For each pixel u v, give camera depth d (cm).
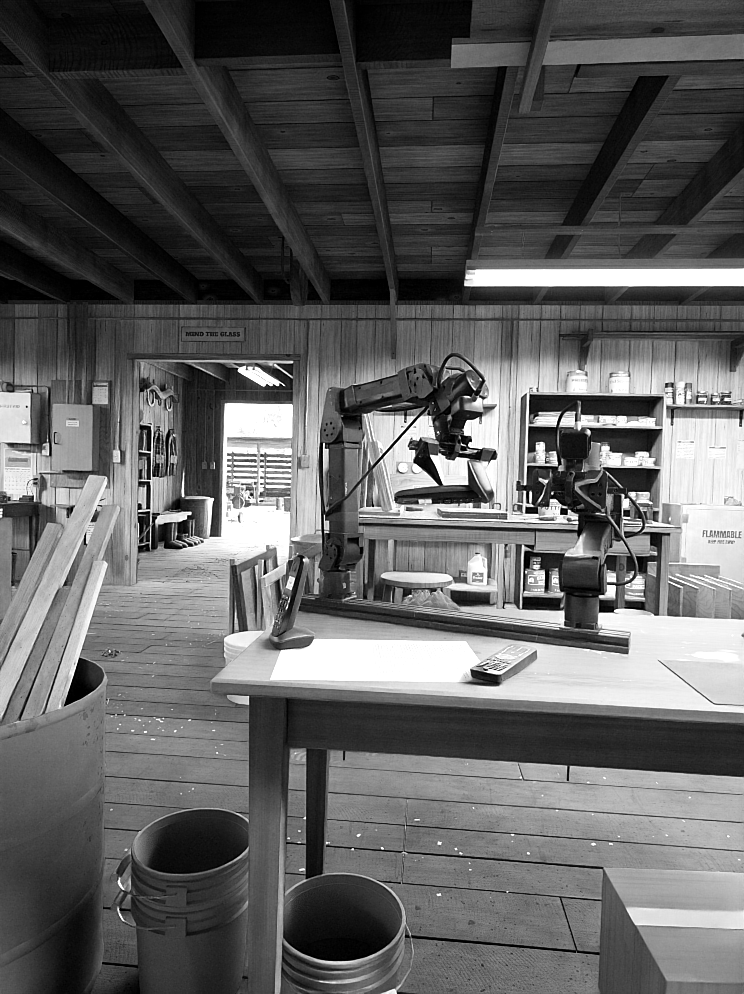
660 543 306.6
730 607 313.2
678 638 125.3
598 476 97.6
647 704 87.6
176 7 221.2
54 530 167.5
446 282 556.6
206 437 1062.8
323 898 129.9
